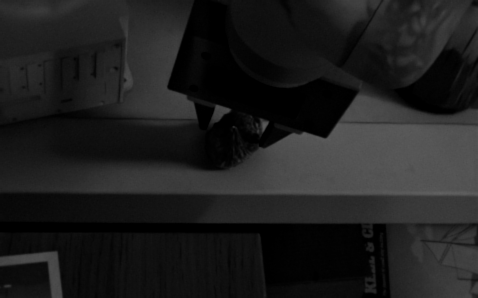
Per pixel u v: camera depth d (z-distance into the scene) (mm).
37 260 651
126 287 648
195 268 662
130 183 757
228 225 1353
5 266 646
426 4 529
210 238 678
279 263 1326
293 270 1322
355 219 806
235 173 774
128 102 802
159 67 827
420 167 799
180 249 670
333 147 800
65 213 769
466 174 800
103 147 774
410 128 822
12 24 736
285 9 546
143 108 800
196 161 776
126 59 828
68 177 754
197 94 695
